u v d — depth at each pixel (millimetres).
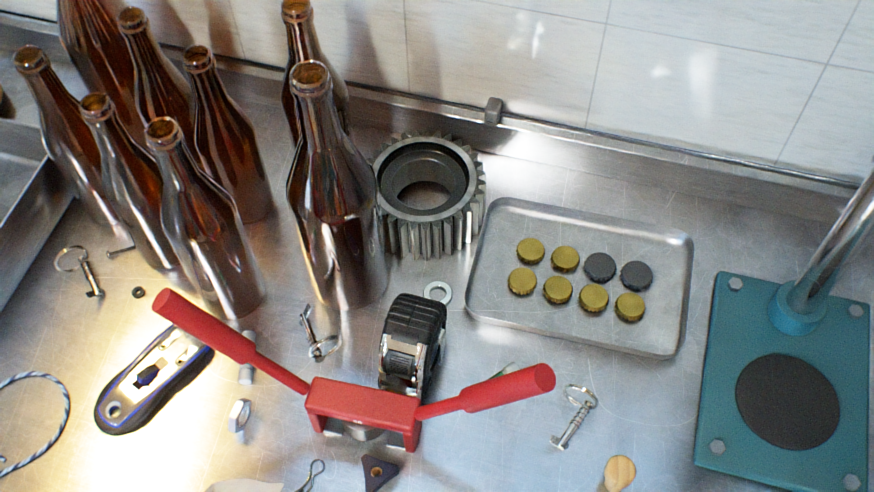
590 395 769
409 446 759
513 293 864
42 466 776
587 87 865
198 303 866
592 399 802
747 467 751
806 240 894
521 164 956
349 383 747
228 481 727
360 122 986
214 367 827
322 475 767
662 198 927
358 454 777
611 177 941
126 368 812
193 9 936
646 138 903
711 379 797
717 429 771
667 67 813
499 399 637
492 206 910
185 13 945
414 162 902
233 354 687
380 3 850
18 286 881
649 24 777
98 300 870
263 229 914
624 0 763
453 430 788
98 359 834
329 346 837
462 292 867
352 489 760
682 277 870
